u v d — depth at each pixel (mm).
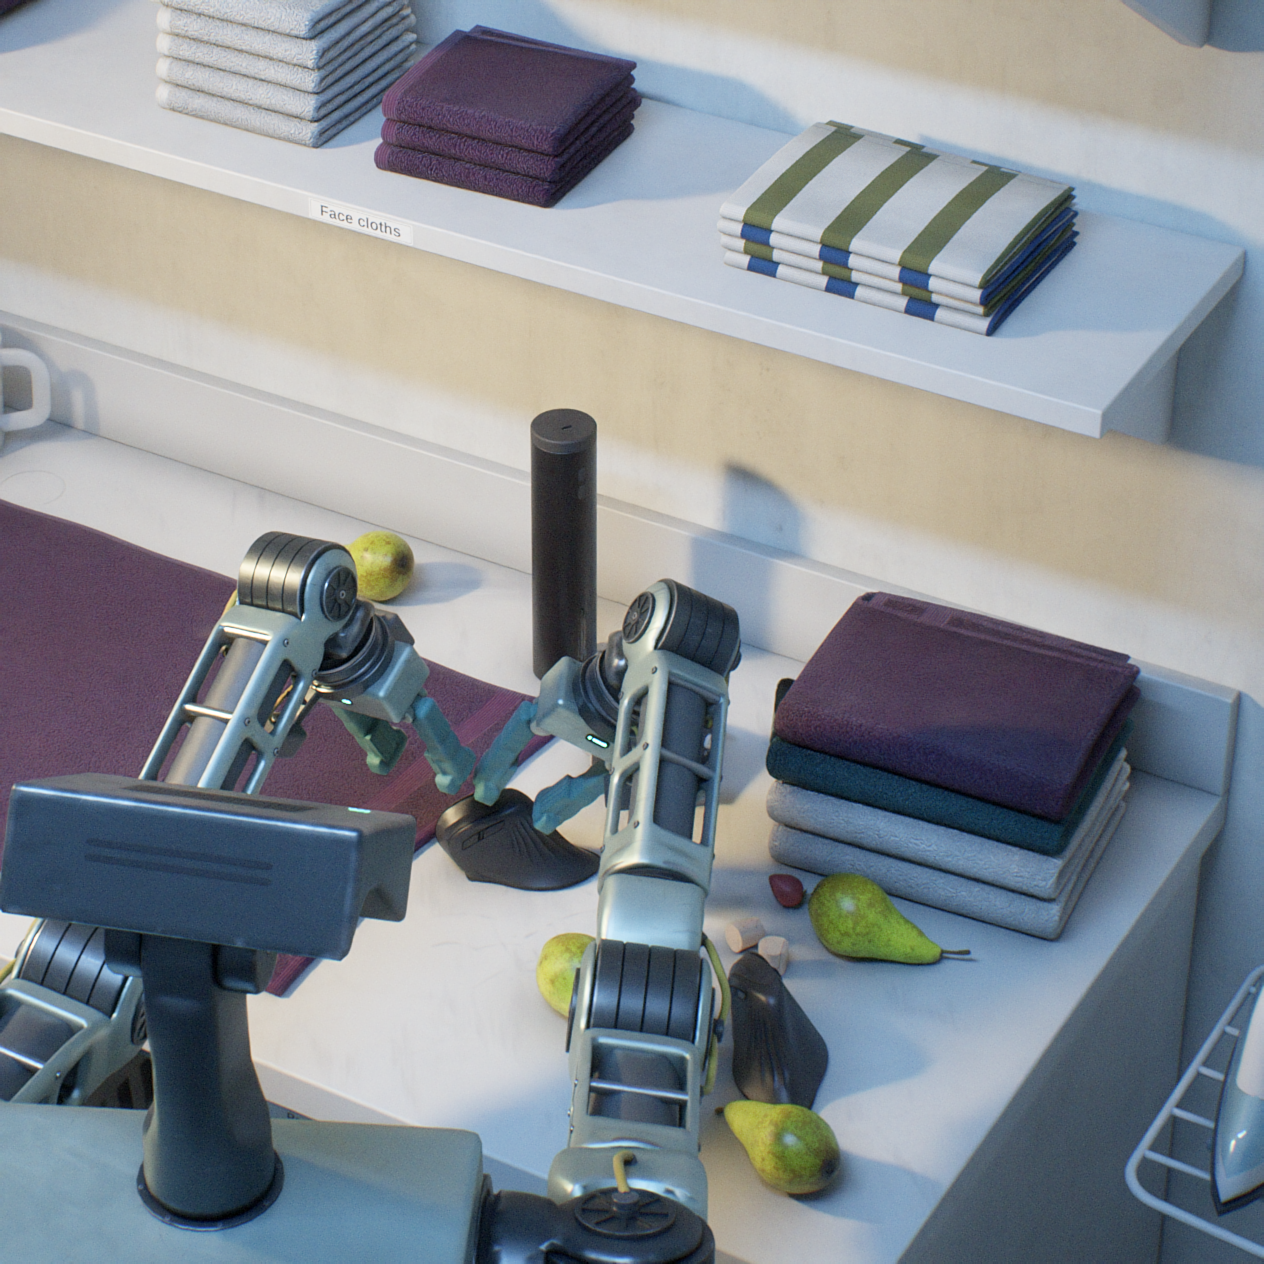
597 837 2790
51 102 2838
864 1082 2550
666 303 2571
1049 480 2791
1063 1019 2603
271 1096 2592
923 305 2521
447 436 3100
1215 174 2594
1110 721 2702
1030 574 2841
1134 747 2839
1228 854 2864
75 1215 1990
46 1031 2295
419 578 3095
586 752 2852
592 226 2650
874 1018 2607
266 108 2768
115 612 3052
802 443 2902
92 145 2797
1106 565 2799
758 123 2783
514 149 2663
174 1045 1919
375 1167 2017
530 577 3093
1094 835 2728
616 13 2806
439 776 2644
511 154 2663
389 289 3059
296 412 3155
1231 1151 2478
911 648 2750
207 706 2466
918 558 2893
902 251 2511
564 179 2678
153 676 2973
